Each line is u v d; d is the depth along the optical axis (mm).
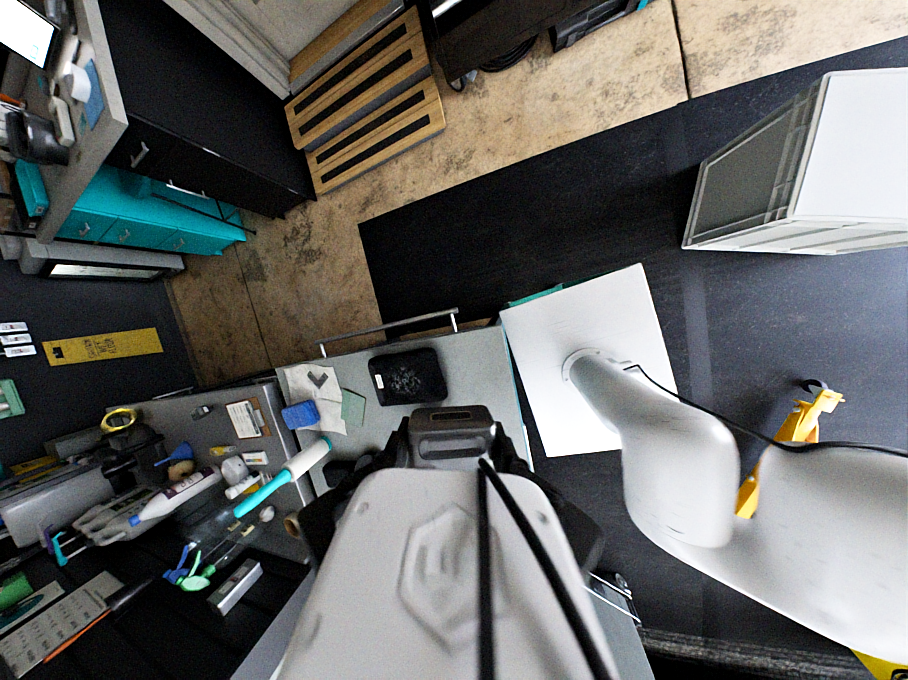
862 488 129
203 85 957
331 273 1593
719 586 1141
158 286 2215
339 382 575
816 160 522
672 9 829
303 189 1423
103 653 509
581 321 469
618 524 1260
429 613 58
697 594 1184
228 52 980
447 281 1328
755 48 771
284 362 1927
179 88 869
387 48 1036
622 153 964
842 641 134
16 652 526
